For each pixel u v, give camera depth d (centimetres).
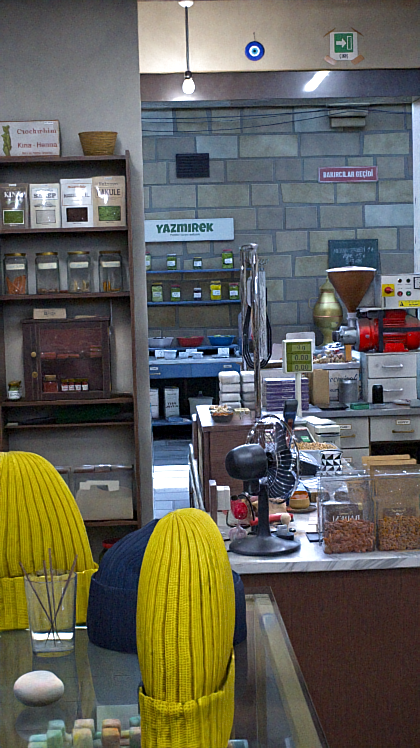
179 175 1284.7
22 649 578.4
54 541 162.9
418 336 740.6
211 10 719.5
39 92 621.3
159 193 1287.2
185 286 1297.1
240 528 383.4
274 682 361.7
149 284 1295.3
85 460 639.0
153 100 726.5
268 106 1284.4
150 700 114.2
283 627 360.3
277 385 710.4
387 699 363.7
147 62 720.5
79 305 631.8
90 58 621.0
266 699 182.1
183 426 1310.3
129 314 633.3
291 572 359.0
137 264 631.2
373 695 363.4
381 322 736.0
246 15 720.6
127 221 629.1
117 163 626.2
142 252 630.8
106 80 622.3
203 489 430.4
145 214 1288.5
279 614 359.9
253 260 424.1
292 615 360.1
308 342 583.4
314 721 363.3
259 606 176.1
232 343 1304.5
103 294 609.9
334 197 1296.3
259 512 370.9
